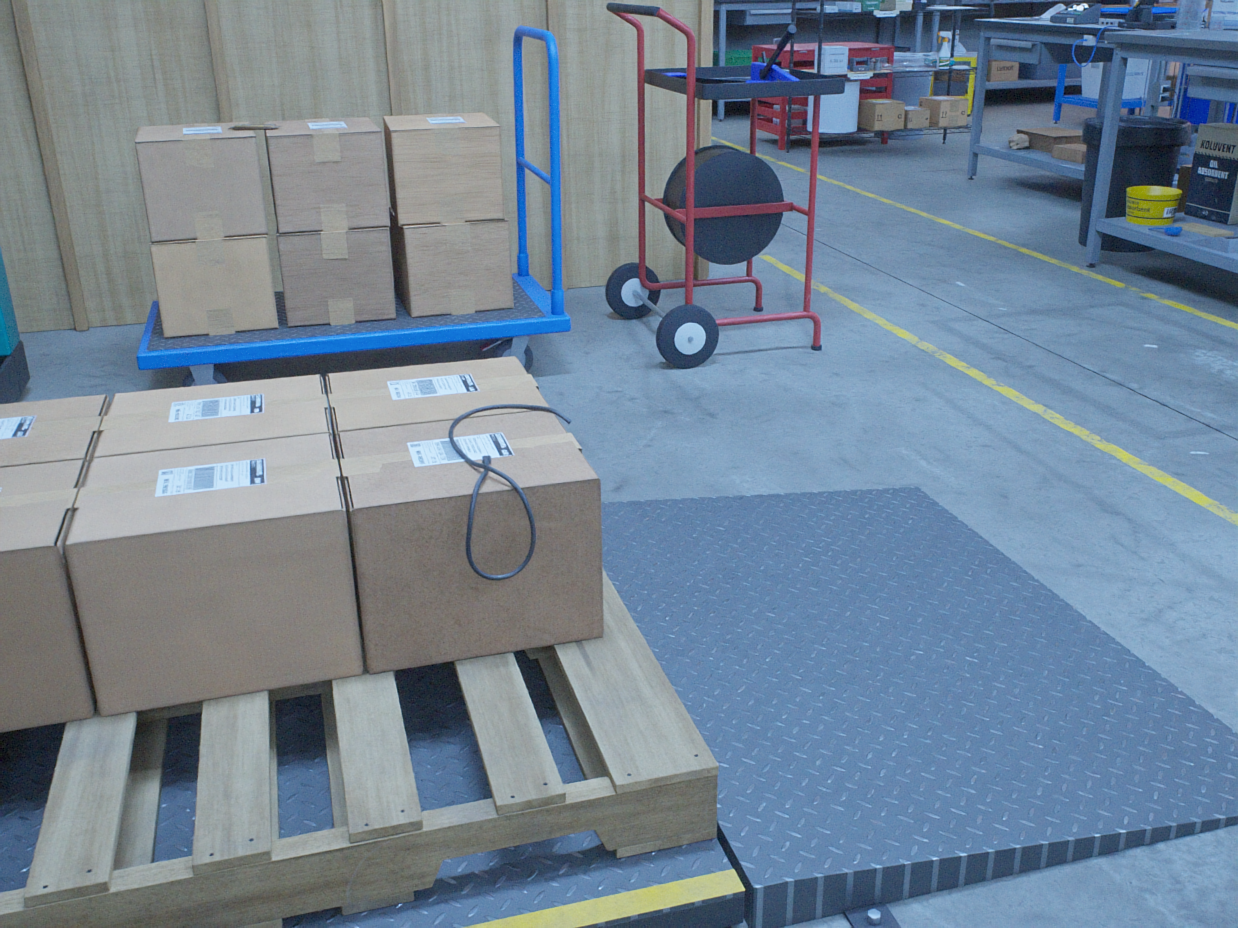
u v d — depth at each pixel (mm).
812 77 3761
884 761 1797
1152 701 2014
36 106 3910
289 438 1923
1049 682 2048
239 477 1775
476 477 1766
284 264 3413
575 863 1571
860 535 2571
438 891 1527
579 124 4453
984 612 2274
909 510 2721
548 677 1953
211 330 3419
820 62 7373
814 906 1567
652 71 3873
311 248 3415
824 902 1569
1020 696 1999
